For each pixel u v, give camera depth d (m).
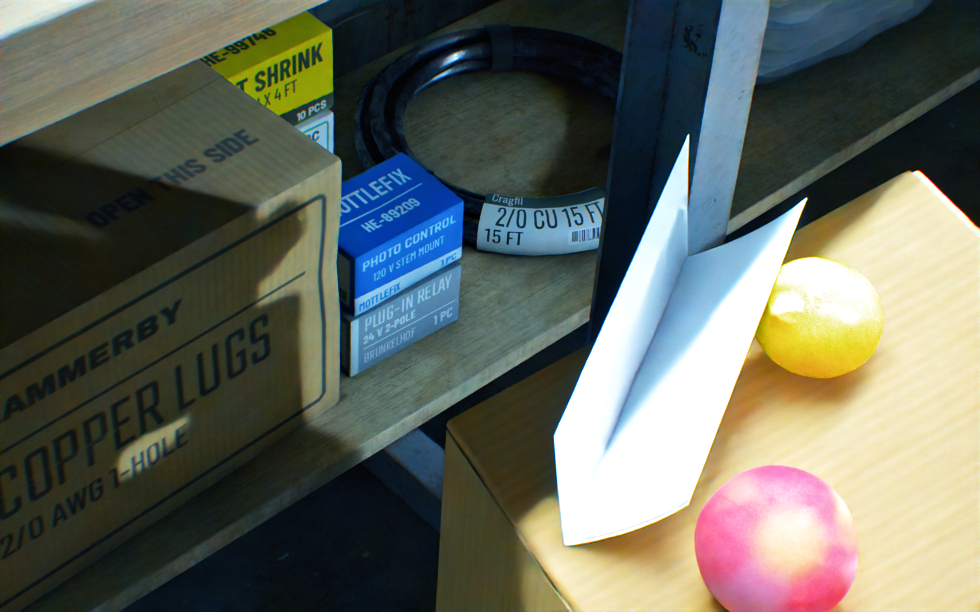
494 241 1.545
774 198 1.653
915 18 1.862
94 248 1.189
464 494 1.010
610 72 1.709
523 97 1.728
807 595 0.847
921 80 1.785
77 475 1.234
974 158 2.027
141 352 1.216
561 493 0.906
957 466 0.931
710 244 1.061
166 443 1.289
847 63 1.799
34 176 1.241
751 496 0.855
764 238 0.987
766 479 0.861
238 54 1.482
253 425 1.357
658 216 0.951
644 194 1.094
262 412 1.357
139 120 1.289
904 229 1.032
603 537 0.919
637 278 0.942
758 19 0.961
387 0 1.929
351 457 1.397
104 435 1.234
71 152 1.261
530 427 0.990
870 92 1.766
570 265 1.561
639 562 0.926
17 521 1.212
